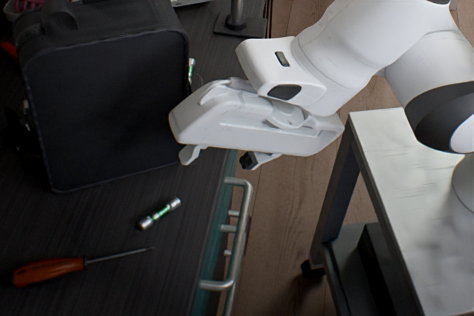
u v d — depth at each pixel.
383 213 1.060
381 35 0.628
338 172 1.289
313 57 0.652
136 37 0.674
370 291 1.379
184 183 0.836
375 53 0.638
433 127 0.632
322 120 0.735
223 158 0.872
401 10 0.620
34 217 0.775
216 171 0.855
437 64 0.655
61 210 0.786
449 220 1.051
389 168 1.116
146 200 0.810
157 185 0.829
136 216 0.792
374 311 1.347
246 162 0.778
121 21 0.680
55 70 0.658
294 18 2.348
